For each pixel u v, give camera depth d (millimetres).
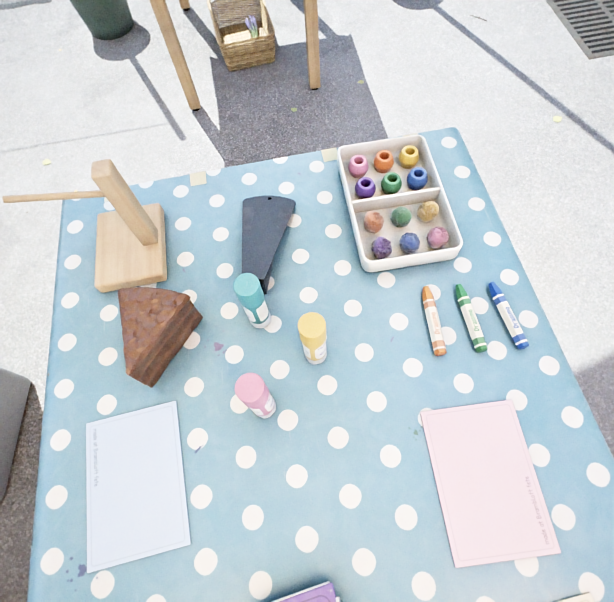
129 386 486
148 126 1672
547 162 1506
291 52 1828
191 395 478
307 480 435
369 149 602
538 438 442
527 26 1833
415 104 1659
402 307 513
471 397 464
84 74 1826
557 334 1230
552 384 466
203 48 1866
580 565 393
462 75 1718
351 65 1775
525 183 1470
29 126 1702
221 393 478
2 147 1658
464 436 444
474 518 411
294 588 395
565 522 409
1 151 1649
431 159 573
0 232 1479
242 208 576
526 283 521
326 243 558
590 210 1410
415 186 570
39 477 450
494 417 451
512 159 1519
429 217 544
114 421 467
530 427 447
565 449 437
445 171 601
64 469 450
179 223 582
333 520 418
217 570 404
